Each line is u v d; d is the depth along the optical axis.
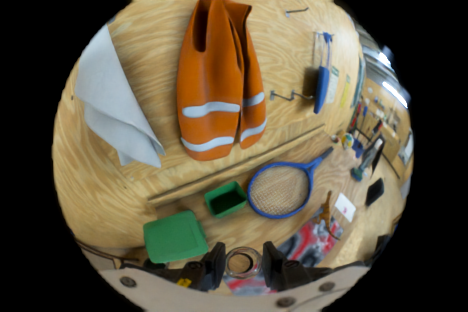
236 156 0.471
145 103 0.192
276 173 0.519
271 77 0.299
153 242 0.217
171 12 0.074
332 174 0.473
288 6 0.106
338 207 0.334
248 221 0.369
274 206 0.393
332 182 0.438
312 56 0.290
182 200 0.434
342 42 0.259
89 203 0.180
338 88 0.584
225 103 0.230
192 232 0.264
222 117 0.257
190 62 0.123
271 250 0.058
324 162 0.541
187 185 0.423
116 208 0.300
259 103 0.261
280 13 0.135
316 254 0.218
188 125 0.204
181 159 0.337
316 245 0.246
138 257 0.584
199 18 0.109
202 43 0.158
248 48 0.166
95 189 0.195
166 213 0.384
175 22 0.101
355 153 0.981
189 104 0.173
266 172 0.528
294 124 0.539
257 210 0.379
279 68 0.286
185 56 0.119
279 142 0.568
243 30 0.158
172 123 0.258
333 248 0.207
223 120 0.261
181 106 0.179
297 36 0.211
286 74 0.312
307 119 0.580
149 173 0.302
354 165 0.487
